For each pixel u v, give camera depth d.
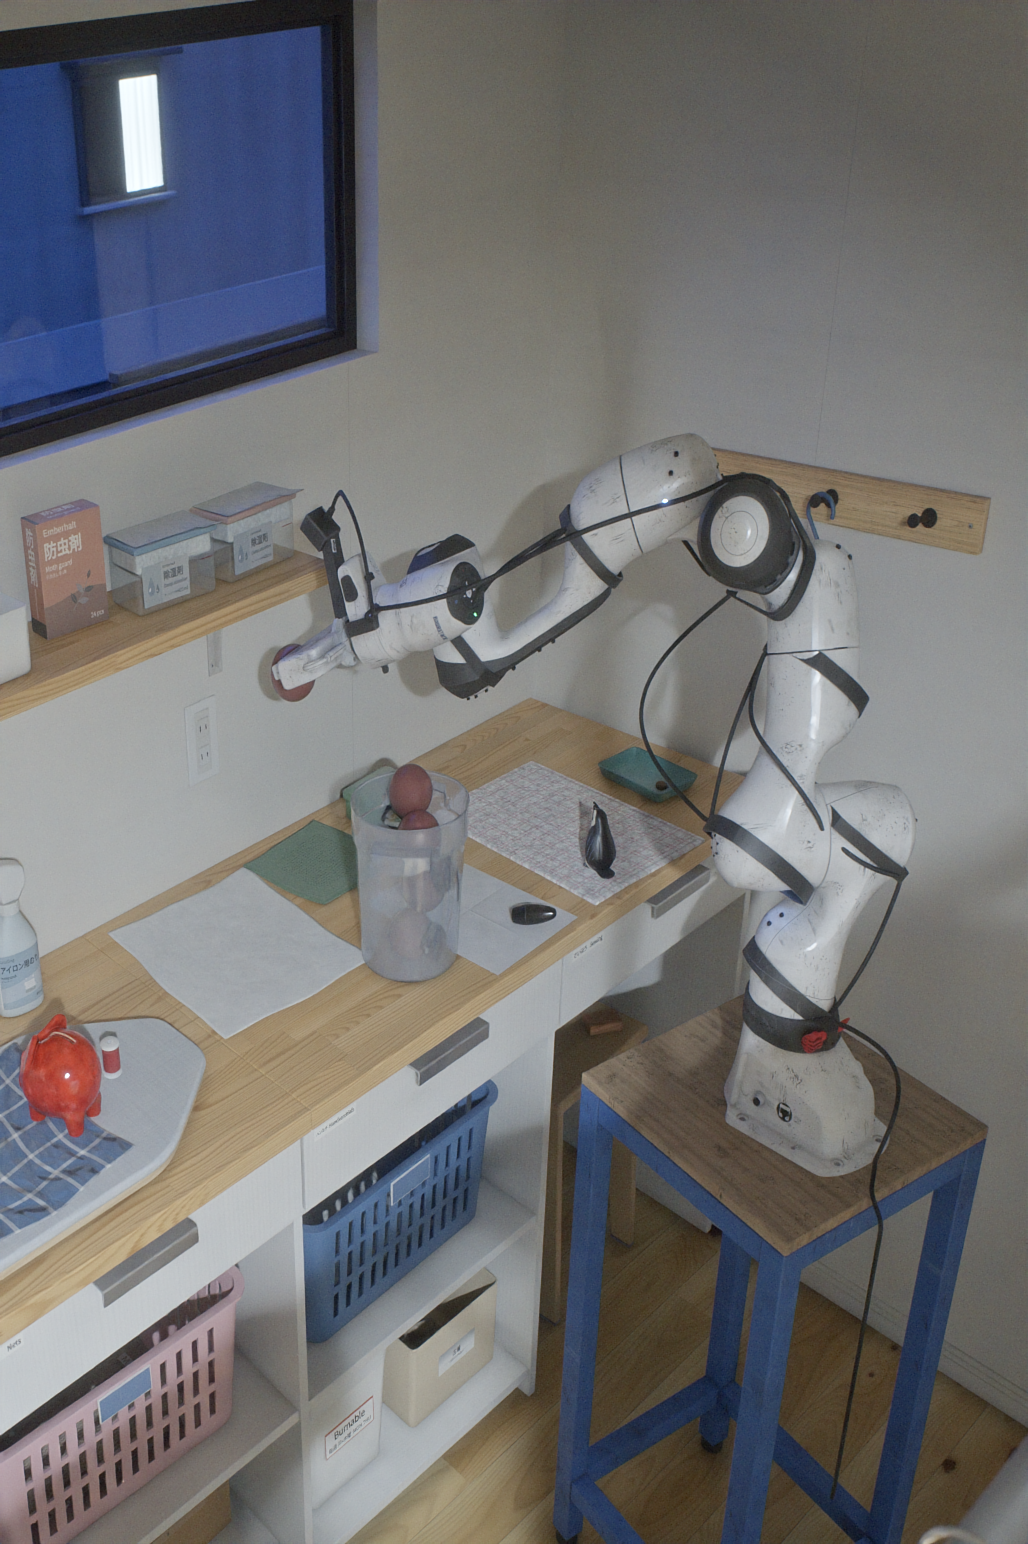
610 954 2.354
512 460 2.698
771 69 2.186
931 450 2.158
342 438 2.404
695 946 2.764
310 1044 2.050
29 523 1.981
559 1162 2.654
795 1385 2.632
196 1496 2.095
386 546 2.549
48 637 2.034
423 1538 2.450
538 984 2.241
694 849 2.388
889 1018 2.503
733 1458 1.924
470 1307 2.551
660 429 2.532
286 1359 2.183
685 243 2.388
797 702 1.723
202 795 2.440
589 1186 2.087
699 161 2.325
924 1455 2.486
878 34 2.047
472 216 2.445
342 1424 2.399
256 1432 2.173
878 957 2.486
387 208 2.319
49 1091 1.838
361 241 2.358
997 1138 2.402
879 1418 2.557
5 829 2.196
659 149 2.376
